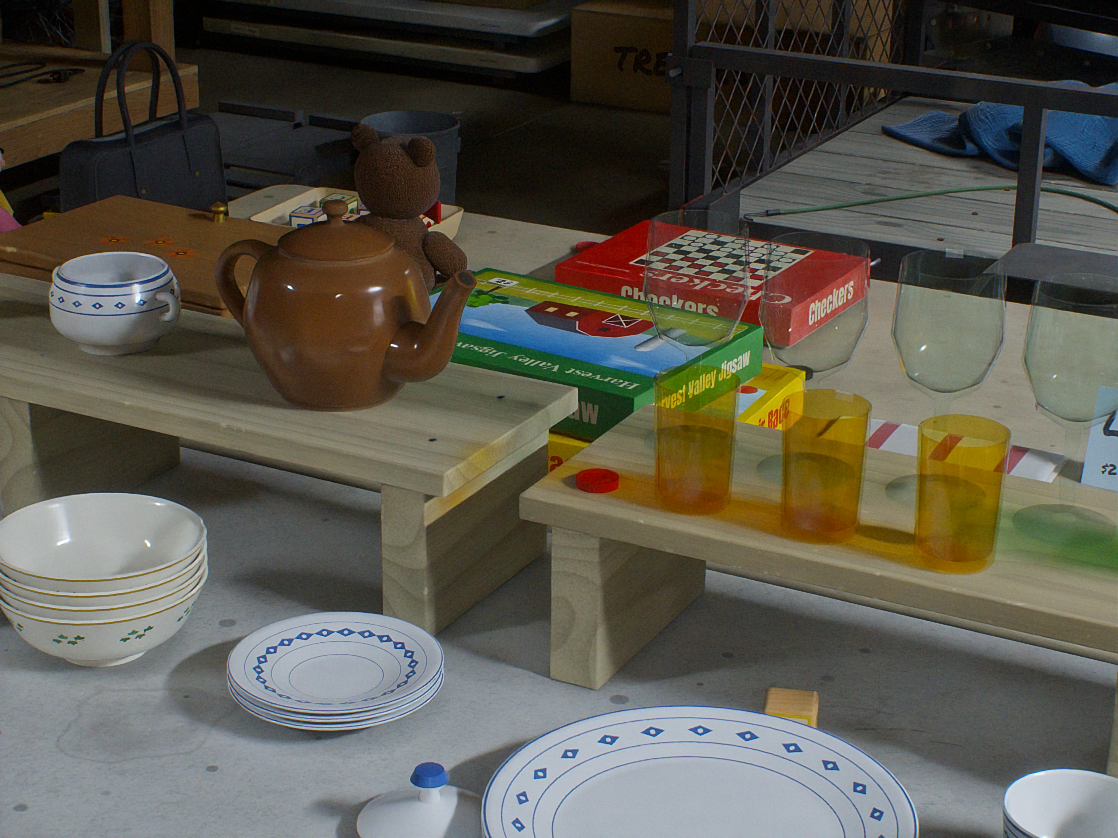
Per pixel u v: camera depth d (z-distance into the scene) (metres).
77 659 1.534
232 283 1.722
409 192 2.199
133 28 5.454
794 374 1.994
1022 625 1.357
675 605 1.637
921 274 3.621
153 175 2.381
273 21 6.920
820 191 3.966
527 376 1.847
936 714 1.511
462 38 6.714
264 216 2.517
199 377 1.707
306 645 1.545
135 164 2.357
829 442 1.598
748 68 3.651
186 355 1.753
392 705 1.463
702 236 2.412
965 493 1.514
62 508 1.615
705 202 3.668
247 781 1.417
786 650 1.597
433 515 1.574
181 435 1.639
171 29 5.496
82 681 1.540
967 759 1.455
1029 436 1.994
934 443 1.954
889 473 1.545
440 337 1.592
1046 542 1.440
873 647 1.603
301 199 2.585
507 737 1.474
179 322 1.828
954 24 5.295
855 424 1.997
